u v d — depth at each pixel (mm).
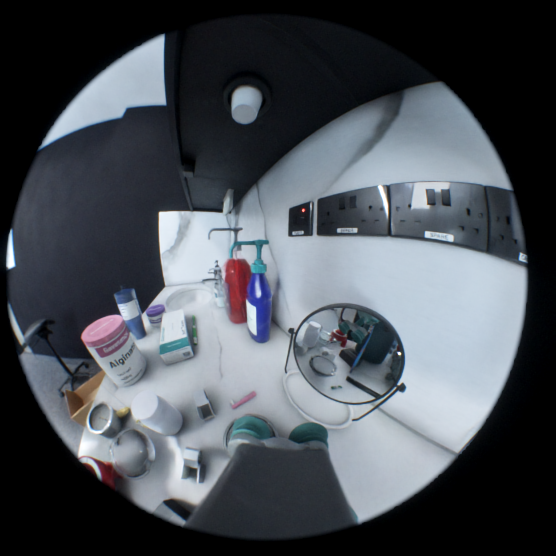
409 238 90
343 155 139
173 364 212
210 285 852
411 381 69
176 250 753
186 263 819
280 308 404
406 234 92
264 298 293
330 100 69
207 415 122
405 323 102
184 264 811
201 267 893
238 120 111
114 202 371
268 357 284
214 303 578
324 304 244
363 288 166
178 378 180
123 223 467
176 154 190
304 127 156
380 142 75
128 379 108
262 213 444
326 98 67
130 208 470
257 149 250
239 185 486
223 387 188
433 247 64
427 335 68
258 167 347
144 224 570
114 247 461
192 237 798
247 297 340
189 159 247
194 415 114
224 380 205
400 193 83
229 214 906
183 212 709
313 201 232
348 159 135
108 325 113
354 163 129
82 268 317
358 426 84
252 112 96
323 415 123
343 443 65
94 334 76
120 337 123
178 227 719
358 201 143
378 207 118
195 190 476
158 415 63
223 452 64
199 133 157
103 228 367
